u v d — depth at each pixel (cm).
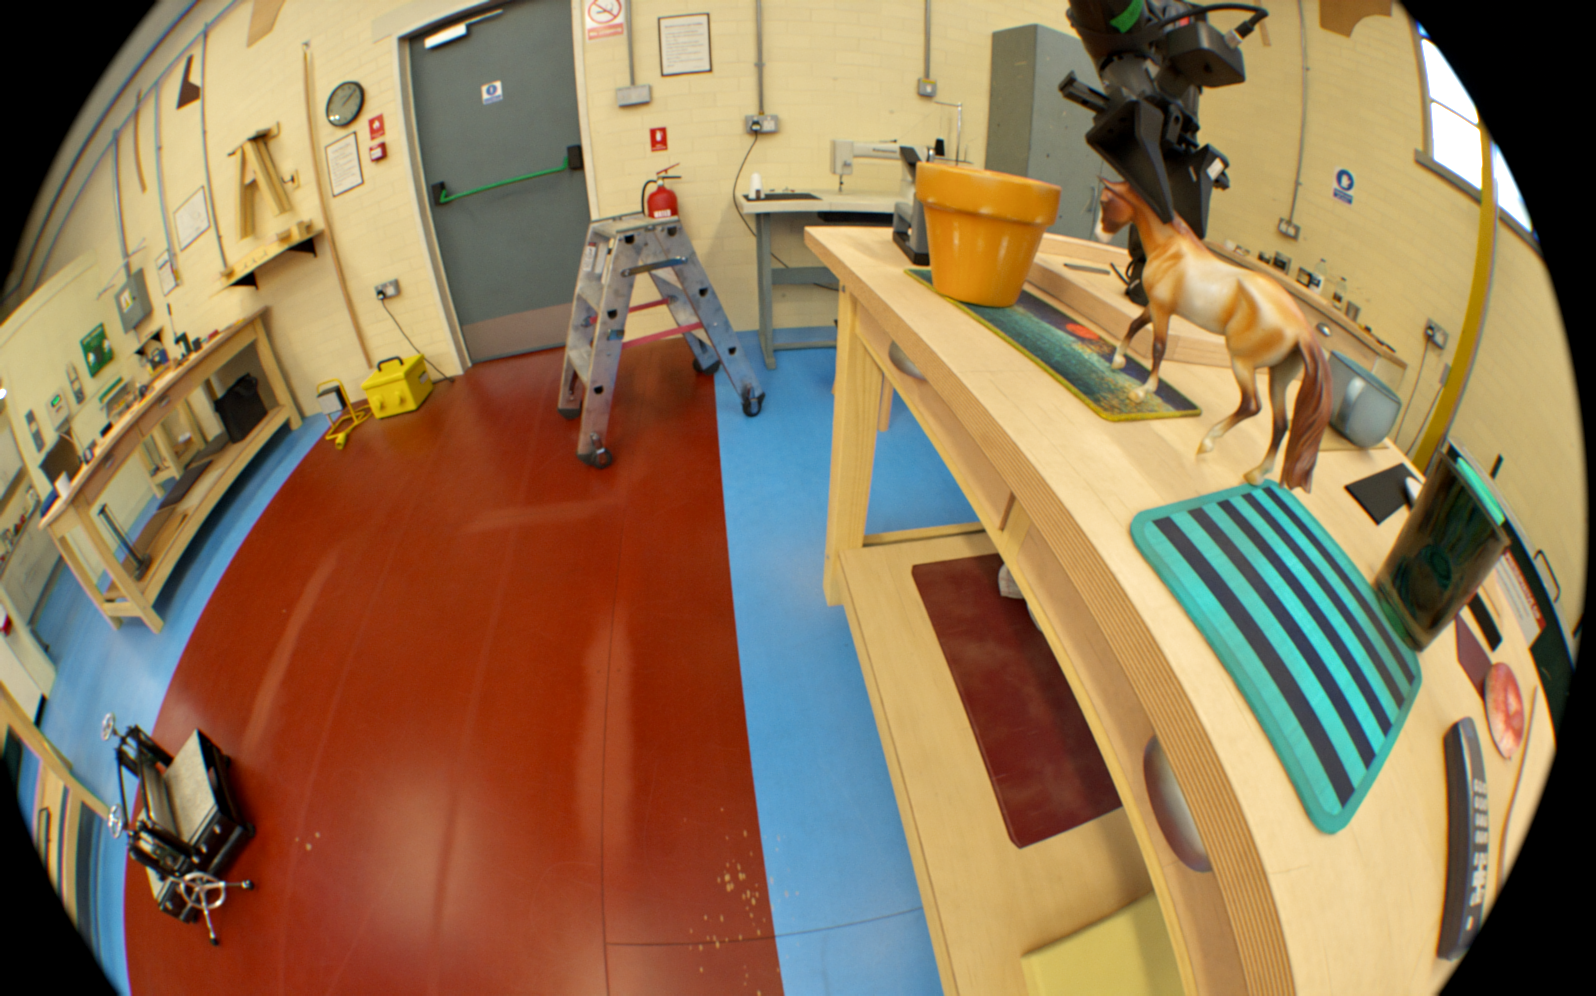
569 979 59.5
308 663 104.1
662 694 106.6
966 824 66.0
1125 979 38.4
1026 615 95.3
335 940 51.0
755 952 66.4
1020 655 88.4
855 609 99.4
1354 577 16.4
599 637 117.8
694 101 174.8
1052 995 40.0
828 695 106.2
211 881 42.0
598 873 76.3
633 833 83.0
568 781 90.1
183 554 136.5
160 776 44.9
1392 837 5.9
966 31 154.0
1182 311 23.5
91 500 58.1
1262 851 8.9
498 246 211.6
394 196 168.7
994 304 42.5
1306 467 16.6
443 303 216.3
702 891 75.0
